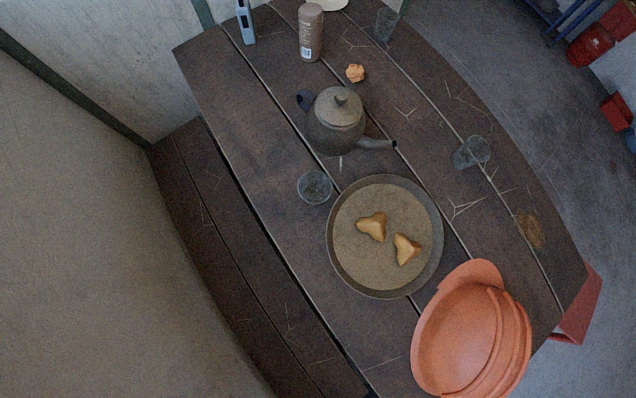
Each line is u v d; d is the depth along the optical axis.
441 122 0.536
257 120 0.530
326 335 0.685
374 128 0.528
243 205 0.785
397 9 1.029
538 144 1.349
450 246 0.464
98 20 0.406
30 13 0.282
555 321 0.411
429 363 0.355
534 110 1.422
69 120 0.475
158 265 0.583
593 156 1.343
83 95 0.527
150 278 0.517
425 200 0.473
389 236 0.465
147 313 0.434
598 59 1.495
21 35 0.298
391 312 0.431
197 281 0.741
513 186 0.498
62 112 0.455
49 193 0.331
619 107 1.412
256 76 0.585
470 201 0.487
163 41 0.576
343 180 0.497
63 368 0.199
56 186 0.356
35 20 0.300
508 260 0.453
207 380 0.461
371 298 0.439
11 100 0.293
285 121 0.529
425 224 0.471
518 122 1.388
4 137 0.260
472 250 0.460
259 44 0.590
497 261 0.453
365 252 0.457
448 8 1.668
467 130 0.532
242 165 0.503
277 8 0.629
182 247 0.783
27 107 0.335
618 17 0.915
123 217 0.543
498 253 0.457
